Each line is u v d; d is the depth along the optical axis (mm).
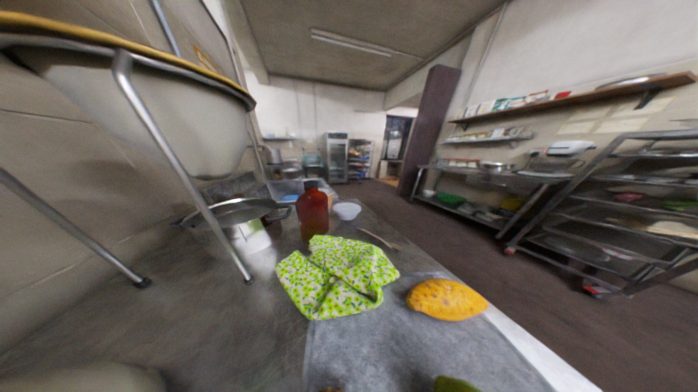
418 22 1496
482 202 1693
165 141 116
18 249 172
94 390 88
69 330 166
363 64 2209
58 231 201
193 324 172
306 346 151
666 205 631
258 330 167
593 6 946
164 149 117
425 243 1230
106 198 254
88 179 236
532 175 1050
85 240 169
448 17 1440
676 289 819
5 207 168
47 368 137
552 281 868
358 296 181
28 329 170
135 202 297
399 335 160
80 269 215
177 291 213
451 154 1955
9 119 178
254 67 2029
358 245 298
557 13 1071
